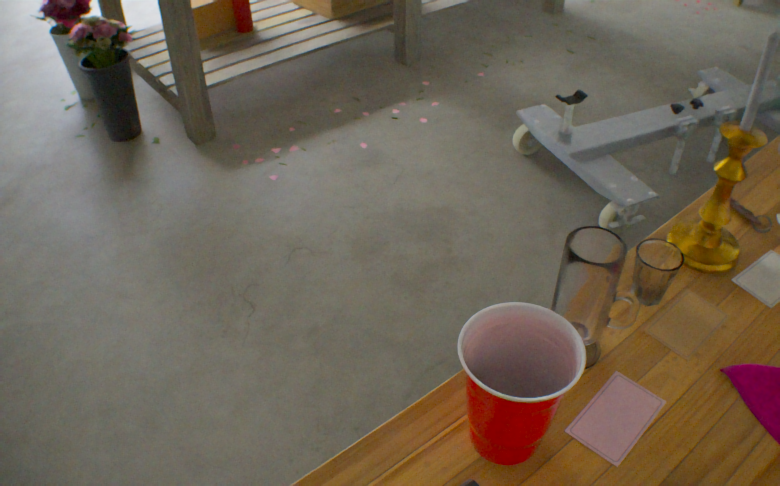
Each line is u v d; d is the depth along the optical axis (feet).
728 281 2.240
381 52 9.780
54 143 8.009
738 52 9.900
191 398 4.966
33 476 4.390
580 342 1.550
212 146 7.802
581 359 1.519
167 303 5.769
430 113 8.299
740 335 2.042
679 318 2.107
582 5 11.364
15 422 4.752
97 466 4.479
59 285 5.963
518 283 5.894
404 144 7.734
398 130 7.985
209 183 7.201
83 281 6.003
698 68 9.379
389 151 7.621
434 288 5.867
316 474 1.710
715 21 10.942
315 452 4.596
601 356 2.000
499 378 1.802
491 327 1.674
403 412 1.861
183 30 6.908
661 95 8.677
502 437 1.595
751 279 2.240
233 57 8.403
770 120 7.319
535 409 1.485
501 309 1.657
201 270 6.101
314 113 8.357
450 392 1.912
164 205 6.905
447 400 1.890
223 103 8.645
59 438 4.654
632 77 9.097
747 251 2.362
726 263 2.258
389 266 6.102
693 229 2.356
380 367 5.189
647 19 10.895
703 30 10.581
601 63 9.449
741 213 2.543
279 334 5.474
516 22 10.685
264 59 8.317
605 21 10.771
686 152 7.555
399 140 7.805
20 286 5.956
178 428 4.750
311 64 9.505
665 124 6.790
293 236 6.462
